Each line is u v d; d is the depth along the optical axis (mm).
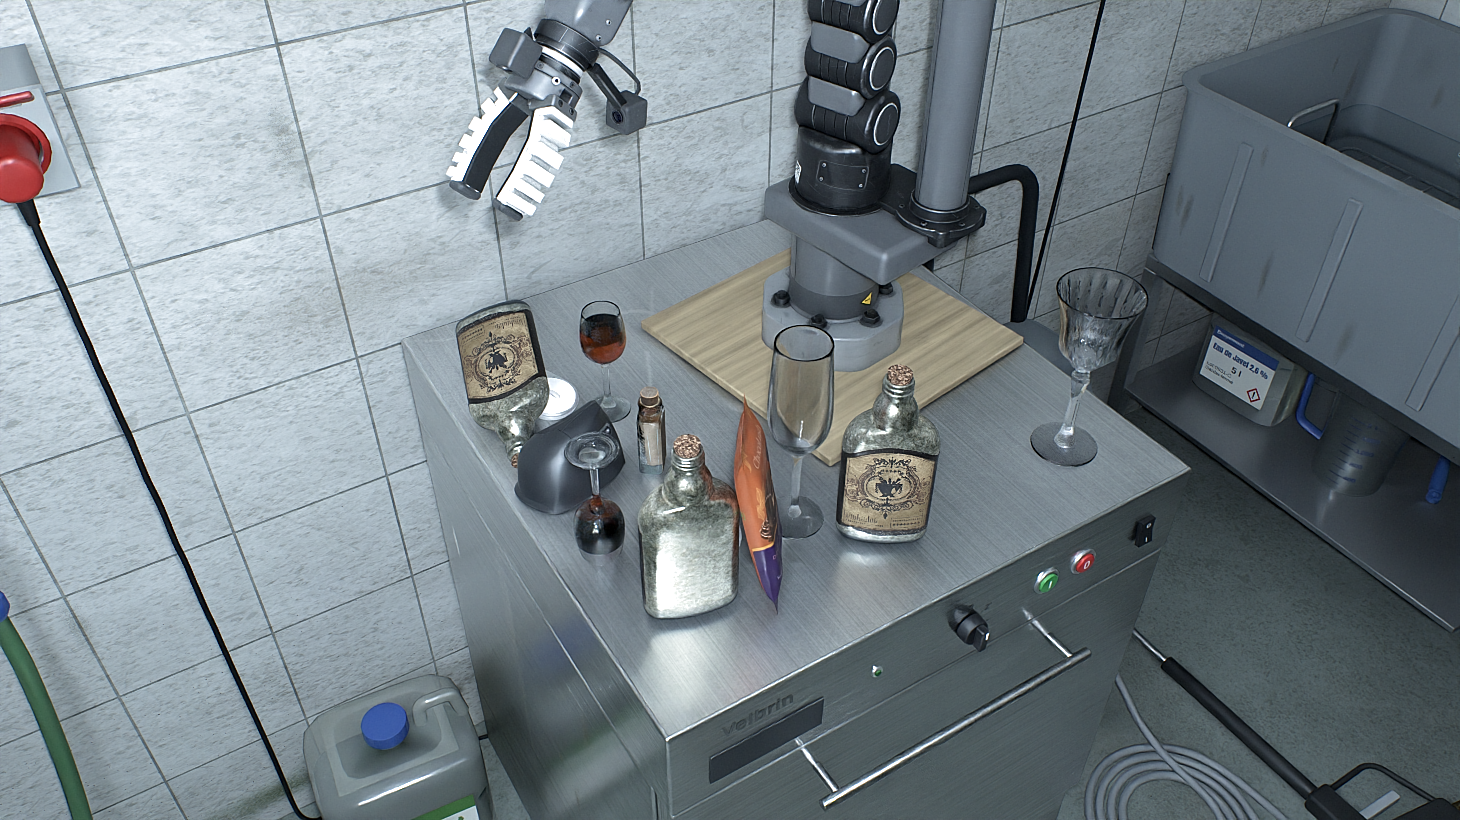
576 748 1295
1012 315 1896
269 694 1682
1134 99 1972
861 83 1124
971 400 1289
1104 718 1987
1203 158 1967
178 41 1132
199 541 1470
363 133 1284
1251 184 1903
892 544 1127
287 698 1705
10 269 1168
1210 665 2071
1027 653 1251
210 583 1516
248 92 1194
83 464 1328
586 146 1447
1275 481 2135
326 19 1195
